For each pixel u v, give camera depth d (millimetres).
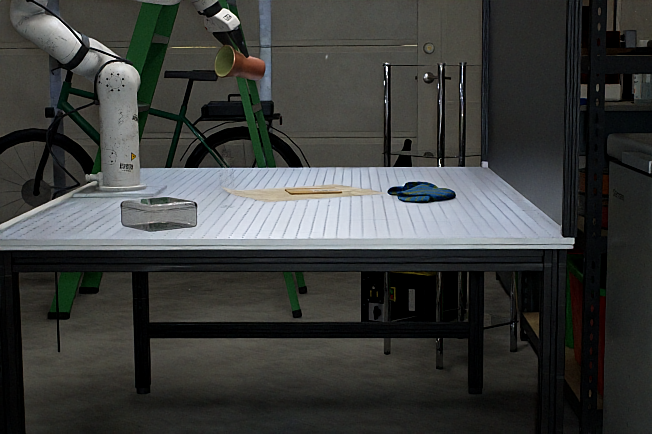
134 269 2200
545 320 2191
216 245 2179
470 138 6441
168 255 2194
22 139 6238
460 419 3381
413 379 3807
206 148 6204
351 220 2410
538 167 2576
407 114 6839
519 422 3350
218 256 2192
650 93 4314
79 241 2184
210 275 5677
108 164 2892
